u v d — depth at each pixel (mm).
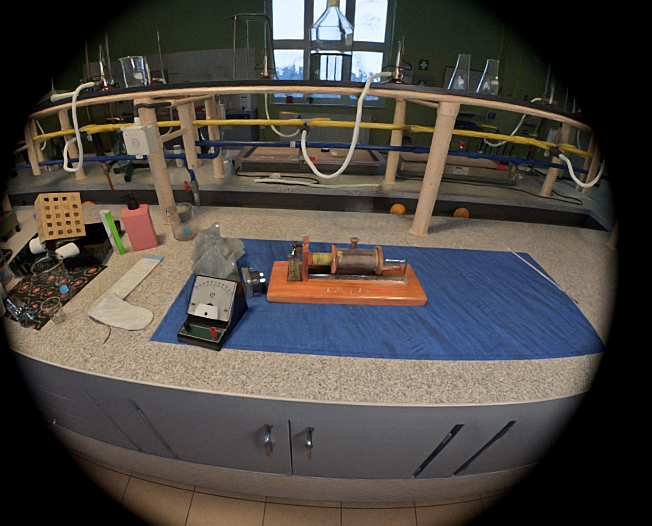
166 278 740
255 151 1782
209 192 1405
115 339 557
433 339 579
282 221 1044
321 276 680
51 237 738
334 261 649
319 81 736
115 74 4884
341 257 657
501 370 509
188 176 1499
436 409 463
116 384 494
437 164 828
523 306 663
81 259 744
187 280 733
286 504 956
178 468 868
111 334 568
